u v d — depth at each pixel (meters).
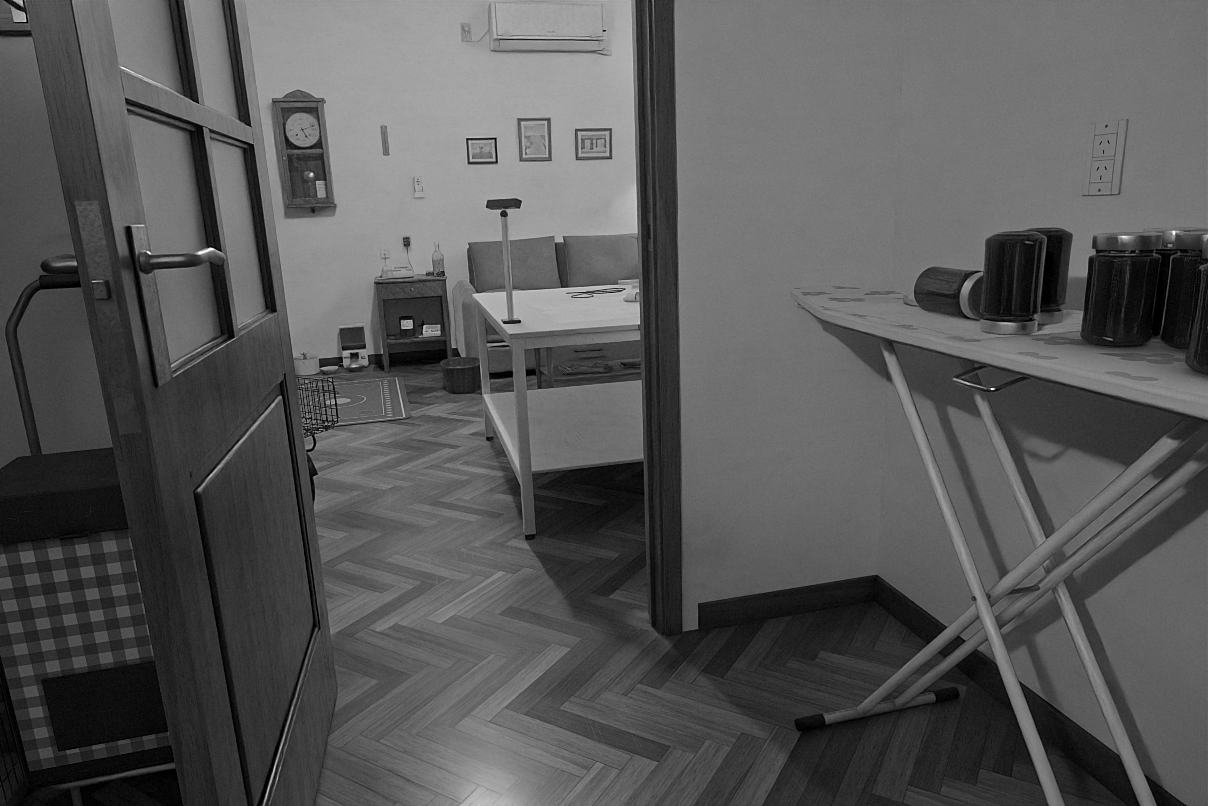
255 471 1.303
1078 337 1.081
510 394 3.772
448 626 2.146
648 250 1.856
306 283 5.706
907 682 1.820
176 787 1.576
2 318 1.540
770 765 1.571
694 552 2.029
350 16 5.390
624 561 2.494
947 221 1.768
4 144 1.477
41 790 1.583
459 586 2.372
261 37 5.292
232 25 1.428
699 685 1.840
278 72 5.362
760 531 2.062
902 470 2.023
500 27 5.450
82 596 1.339
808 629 2.059
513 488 3.184
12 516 1.272
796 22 1.784
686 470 1.971
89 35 0.792
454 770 1.593
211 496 1.064
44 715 1.367
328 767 1.616
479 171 5.819
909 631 2.031
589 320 2.704
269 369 1.449
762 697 1.786
